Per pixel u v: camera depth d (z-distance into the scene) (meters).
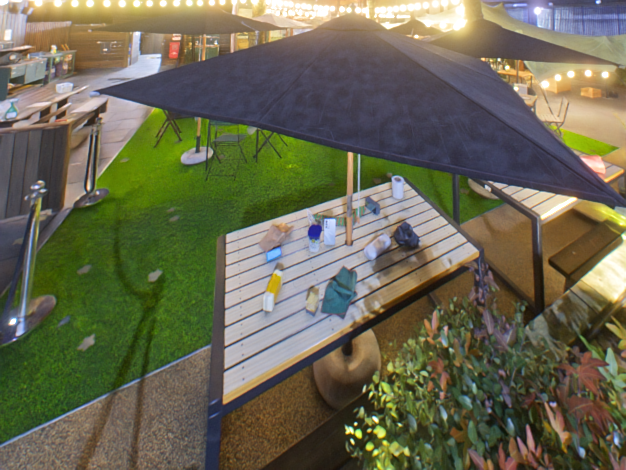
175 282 2.139
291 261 1.575
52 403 1.463
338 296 1.352
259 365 1.102
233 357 1.126
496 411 0.643
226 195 3.189
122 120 5.413
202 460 1.283
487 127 0.758
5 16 7.056
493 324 0.670
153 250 2.436
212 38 12.311
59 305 1.963
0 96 6.499
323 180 3.538
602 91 8.410
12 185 2.734
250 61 1.377
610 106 6.896
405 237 1.714
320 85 1.078
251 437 1.356
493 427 0.581
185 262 2.319
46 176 2.848
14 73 6.721
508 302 2.030
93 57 10.462
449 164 0.662
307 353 1.158
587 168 0.645
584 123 5.692
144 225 2.726
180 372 1.598
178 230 2.665
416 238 1.712
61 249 2.431
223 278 1.465
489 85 1.312
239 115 0.945
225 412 1.012
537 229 1.960
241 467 1.265
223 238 1.730
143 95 1.169
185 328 1.832
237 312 1.298
